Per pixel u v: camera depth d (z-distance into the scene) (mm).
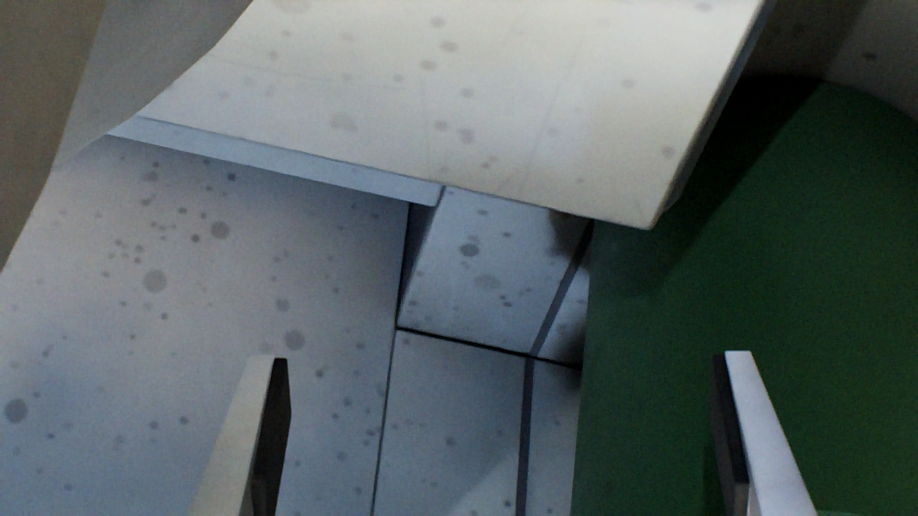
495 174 352
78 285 521
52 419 491
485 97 338
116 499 480
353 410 512
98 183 545
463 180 355
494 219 498
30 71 105
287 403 286
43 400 495
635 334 416
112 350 509
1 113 101
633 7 319
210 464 260
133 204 543
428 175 355
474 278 516
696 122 337
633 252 435
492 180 354
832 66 445
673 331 407
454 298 523
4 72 101
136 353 510
